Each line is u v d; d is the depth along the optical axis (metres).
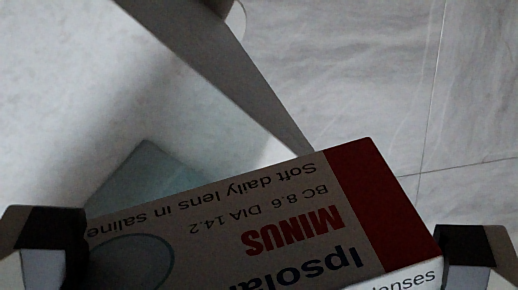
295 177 0.191
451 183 1.933
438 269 0.167
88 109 0.368
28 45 0.343
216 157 0.406
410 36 1.676
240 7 0.671
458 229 0.173
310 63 1.620
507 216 2.065
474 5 1.697
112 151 0.383
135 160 0.390
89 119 0.371
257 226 0.179
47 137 0.367
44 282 0.159
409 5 1.637
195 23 0.518
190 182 0.408
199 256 0.174
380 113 1.748
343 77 1.666
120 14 0.351
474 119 1.857
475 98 1.827
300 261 0.169
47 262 0.157
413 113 1.782
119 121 0.377
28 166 0.371
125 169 0.391
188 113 0.388
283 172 0.193
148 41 0.362
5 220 0.162
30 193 0.378
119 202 0.399
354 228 0.174
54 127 0.366
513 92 1.860
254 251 0.173
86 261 0.175
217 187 0.192
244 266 0.170
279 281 0.165
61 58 0.351
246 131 0.405
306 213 0.180
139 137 0.385
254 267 0.169
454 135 1.859
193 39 0.461
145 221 0.186
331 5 1.571
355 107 1.715
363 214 0.178
